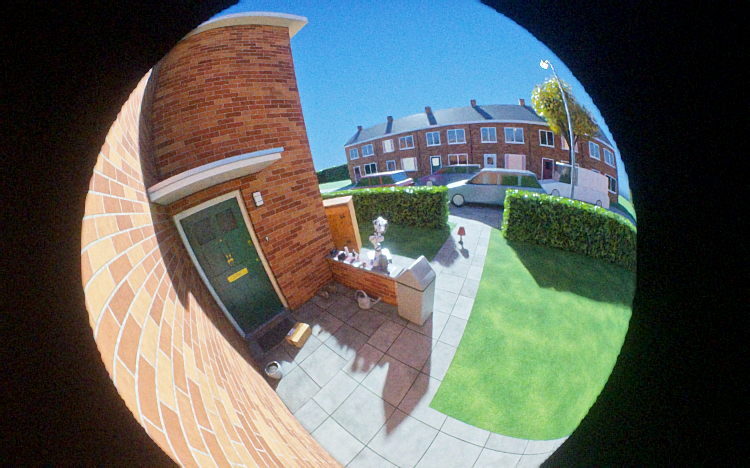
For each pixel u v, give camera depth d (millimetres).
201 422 242
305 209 2670
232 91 1385
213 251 1939
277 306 2819
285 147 2188
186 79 839
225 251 2063
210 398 400
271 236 2334
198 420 238
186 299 859
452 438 911
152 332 307
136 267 361
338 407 1390
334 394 1522
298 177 2460
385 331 2174
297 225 2619
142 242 480
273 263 2425
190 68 779
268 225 2271
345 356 1936
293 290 2759
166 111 863
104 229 163
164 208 1151
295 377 1736
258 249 2387
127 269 287
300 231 2679
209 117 1320
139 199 525
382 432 1116
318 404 1431
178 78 735
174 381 272
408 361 1735
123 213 316
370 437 1088
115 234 238
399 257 3774
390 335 2103
